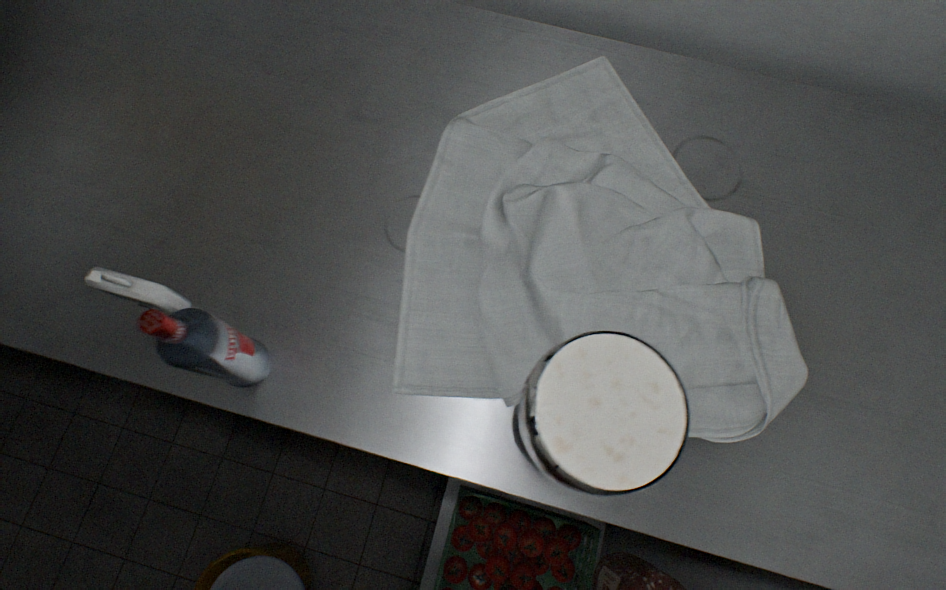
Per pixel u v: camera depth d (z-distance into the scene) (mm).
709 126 535
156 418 2055
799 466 443
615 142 527
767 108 542
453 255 491
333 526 1951
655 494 436
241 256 492
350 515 1962
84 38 559
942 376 466
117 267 488
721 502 435
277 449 2026
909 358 470
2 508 1959
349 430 448
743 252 486
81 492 1977
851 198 514
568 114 536
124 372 460
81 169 516
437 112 537
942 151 529
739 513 432
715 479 440
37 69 548
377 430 448
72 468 2001
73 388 2085
